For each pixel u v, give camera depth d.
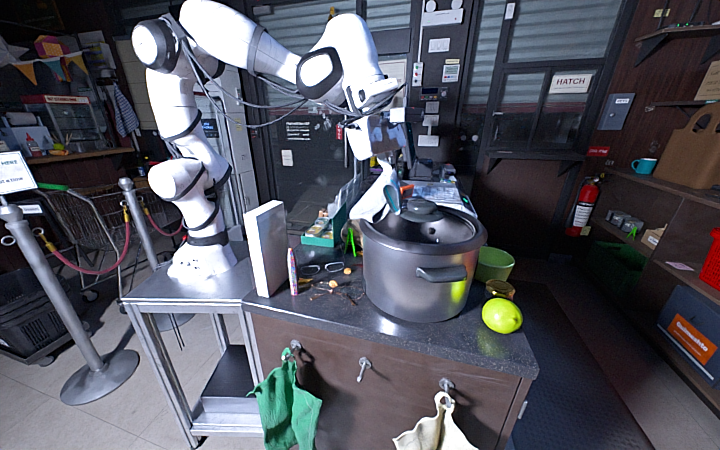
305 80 0.529
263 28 0.577
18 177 1.032
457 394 0.526
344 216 0.962
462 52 2.008
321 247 0.855
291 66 0.644
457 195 1.051
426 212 0.532
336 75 0.510
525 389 0.476
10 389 1.341
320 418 0.709
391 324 0.540
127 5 2.745
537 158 2.011
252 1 2.350
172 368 0.936
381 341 0.527
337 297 0.621
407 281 0.498
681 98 1.755
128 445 1.108
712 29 1.469
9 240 2.133
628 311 1.680
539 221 2.363
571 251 2.322
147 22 0.560
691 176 1.464
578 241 2.265
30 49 3.283
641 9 1.656
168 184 0.699
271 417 0.628
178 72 0.634
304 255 0.807
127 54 2.841
